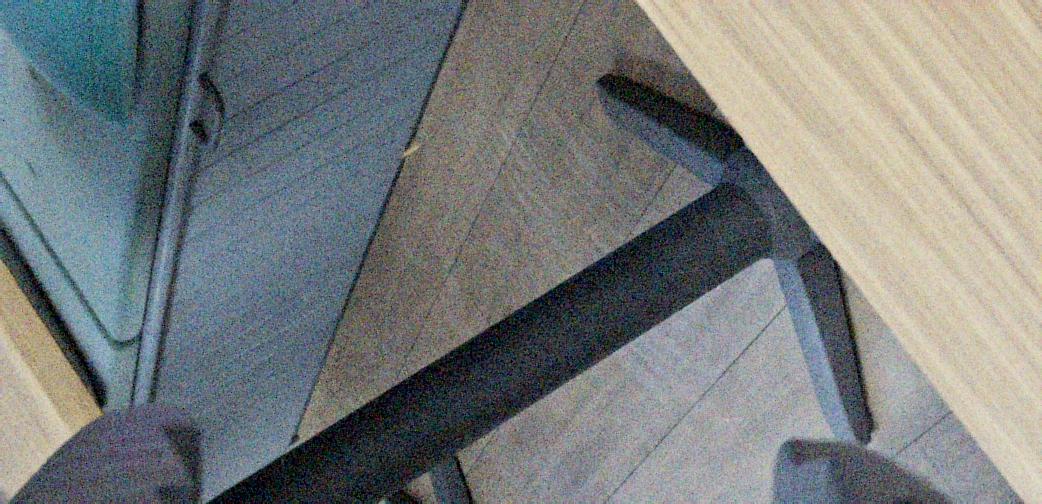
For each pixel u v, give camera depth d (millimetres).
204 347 2922
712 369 2423
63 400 1462
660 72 2184
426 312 3090
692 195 2258
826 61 477
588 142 2396
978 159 449
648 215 2364
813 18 473
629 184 2365
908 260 490
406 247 3026
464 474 3307
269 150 2380
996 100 434
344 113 2430
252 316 2937
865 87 470
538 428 2955
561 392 2822
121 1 1778
